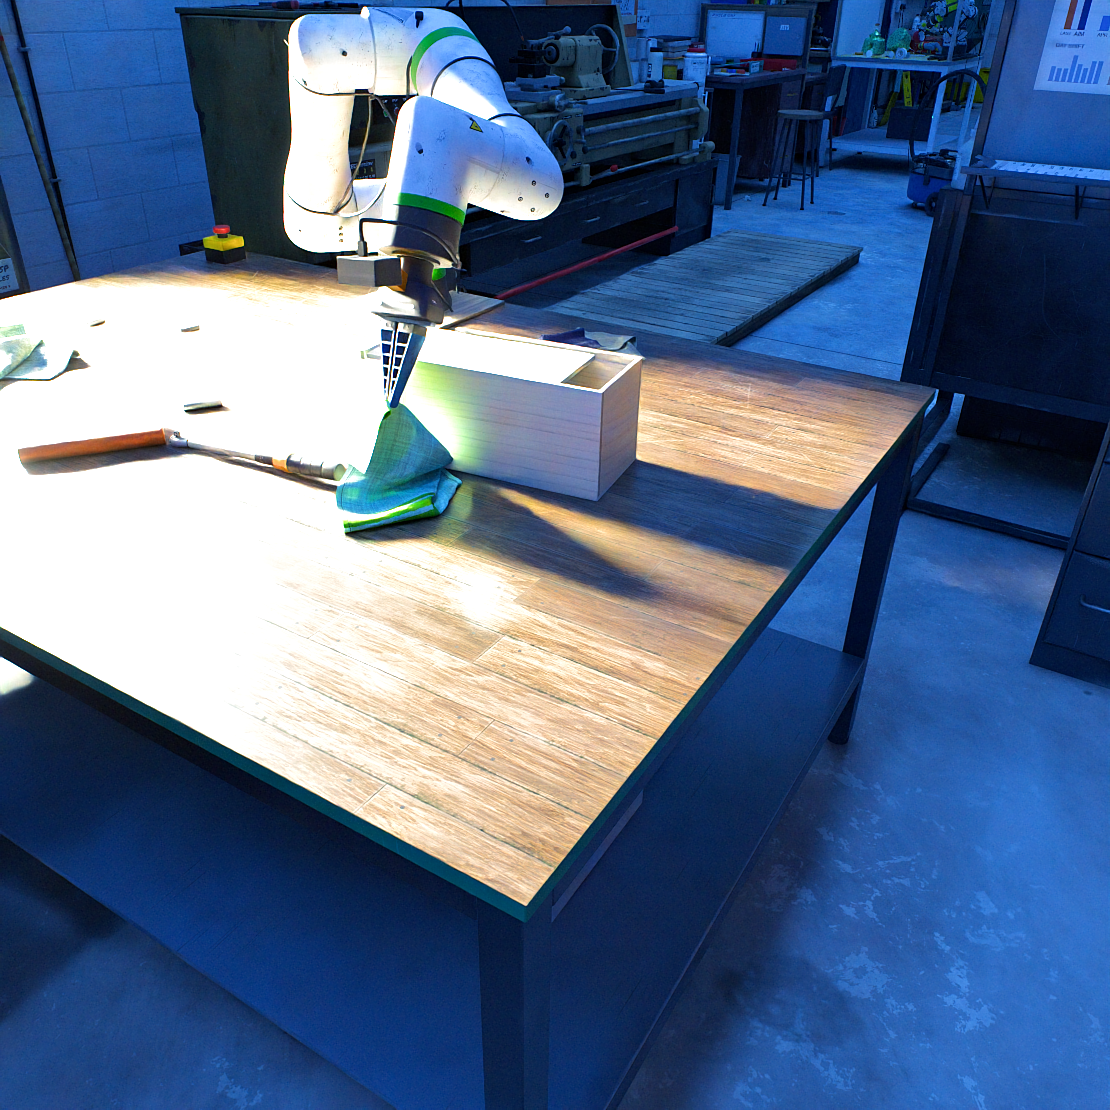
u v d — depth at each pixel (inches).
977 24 503.82
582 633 40.41
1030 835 72.43
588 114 187.43
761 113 285.10
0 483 51.43
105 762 64.38
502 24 193.03
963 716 84.19
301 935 52.98
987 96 94.38
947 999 60.52
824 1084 55.70
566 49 182.08
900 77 427.62
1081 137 91.91
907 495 120.20
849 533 112.20
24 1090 54.64
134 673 37.60
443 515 49.16
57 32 141.51
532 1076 34.71
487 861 29.84
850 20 328.13
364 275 45.45
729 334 166.35
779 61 288.41
